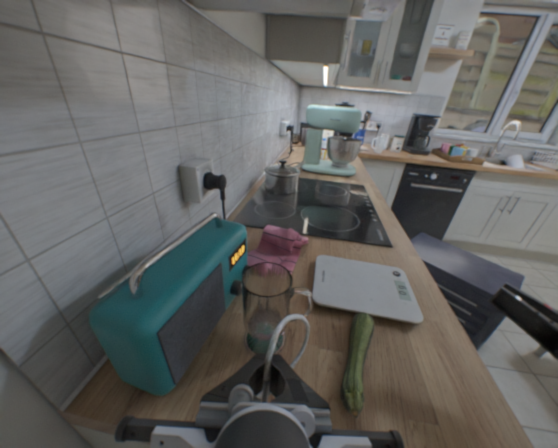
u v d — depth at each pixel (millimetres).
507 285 325
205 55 502
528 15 1969
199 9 470
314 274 550
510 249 2355
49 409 277
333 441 137
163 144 408
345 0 367
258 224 733
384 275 538
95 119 278
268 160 1313
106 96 288
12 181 208
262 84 976
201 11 478
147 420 141
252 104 880
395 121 2388
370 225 786
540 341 255
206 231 390
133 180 351
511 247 2277
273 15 911
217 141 624
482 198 2099
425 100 2259
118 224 335
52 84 228
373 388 336
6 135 199
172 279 285
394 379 349
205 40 493
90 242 294
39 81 217
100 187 298
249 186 998
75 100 252
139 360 245
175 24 393
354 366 337
